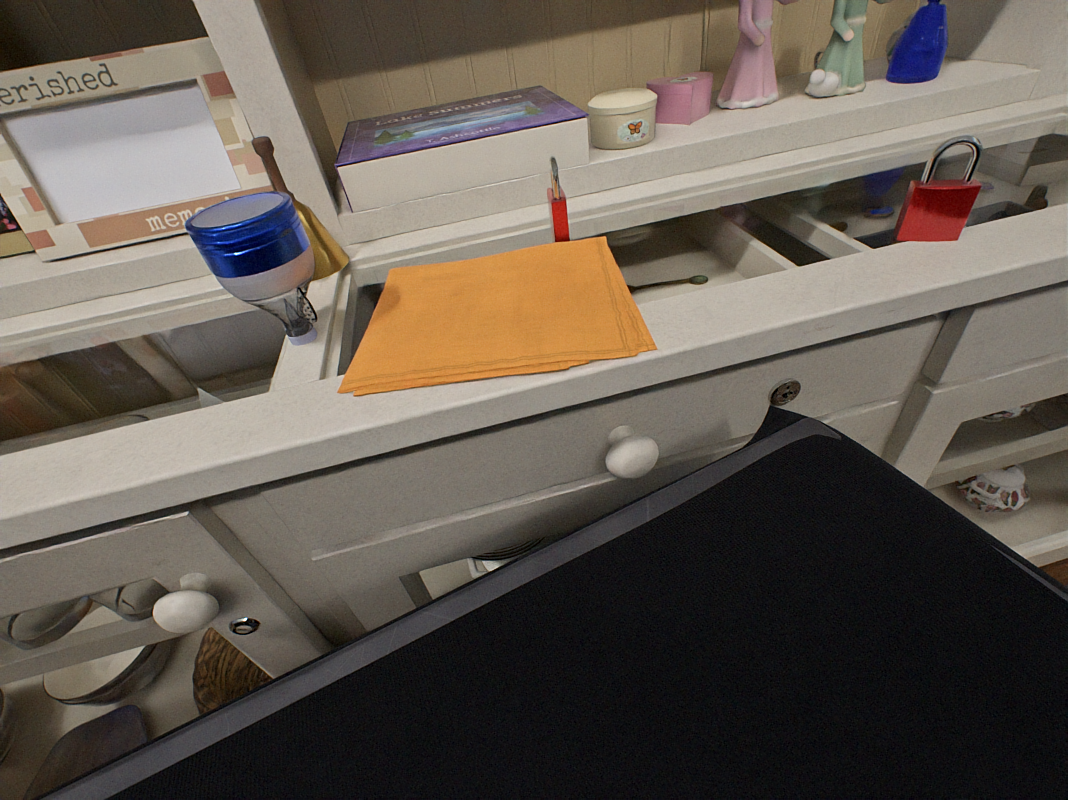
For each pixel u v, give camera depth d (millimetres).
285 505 364
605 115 509
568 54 617
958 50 639
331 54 566
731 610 208
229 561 387
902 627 195
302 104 502
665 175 530
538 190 510
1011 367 469
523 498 426
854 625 198
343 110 601
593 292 365
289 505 365
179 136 469
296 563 436
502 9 575
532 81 626
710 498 253
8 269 489
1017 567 208
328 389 318
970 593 201
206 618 371
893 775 163
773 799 162
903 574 210
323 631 509
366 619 478
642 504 256
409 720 192
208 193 492
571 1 585
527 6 579
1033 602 196
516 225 489
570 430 382
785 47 667
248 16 380
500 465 388
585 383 303
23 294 463
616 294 359
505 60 606
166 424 312
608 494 442
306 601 472
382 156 460
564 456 398
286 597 455
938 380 449
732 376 385
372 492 375
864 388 431
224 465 281
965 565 210
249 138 472
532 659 203
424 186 484
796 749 171
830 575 213
